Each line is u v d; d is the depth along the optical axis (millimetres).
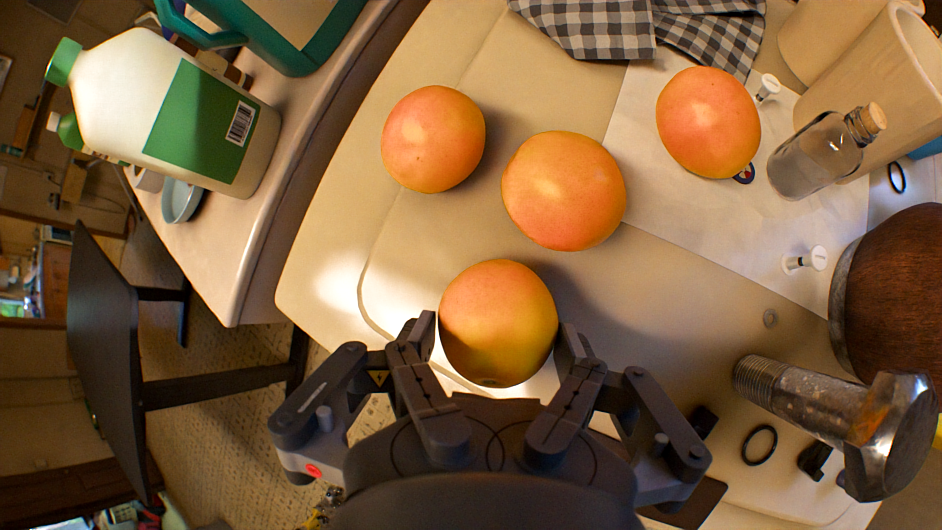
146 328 1784
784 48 172
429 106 169
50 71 69
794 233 169
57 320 1393
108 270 577
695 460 75
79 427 1240
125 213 1987
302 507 1252
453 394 109
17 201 799
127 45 120
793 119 173
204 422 1488
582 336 164
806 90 172
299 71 298
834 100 121
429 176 184
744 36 178
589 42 202
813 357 154
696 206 190
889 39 59
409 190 237
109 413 541
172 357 1633
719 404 170
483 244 220
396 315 228
